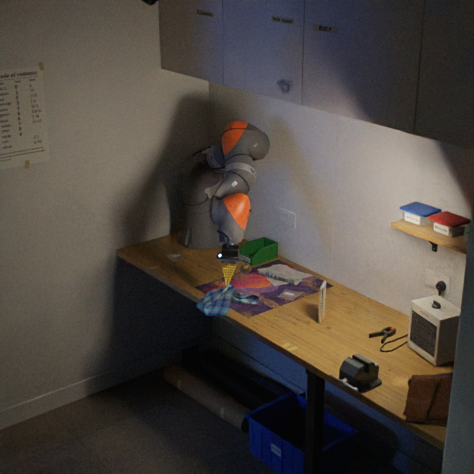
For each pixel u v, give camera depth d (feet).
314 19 9.758
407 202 10.504
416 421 8.666
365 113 9.469
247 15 10.700
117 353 13.738
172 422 12.876
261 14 10.480
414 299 10.808
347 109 9.680
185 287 11.772
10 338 12.366
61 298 12.721
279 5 10.177
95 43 11.793
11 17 10.915
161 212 13.436
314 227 12.046
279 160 12.314
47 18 11.232
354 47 9.362
